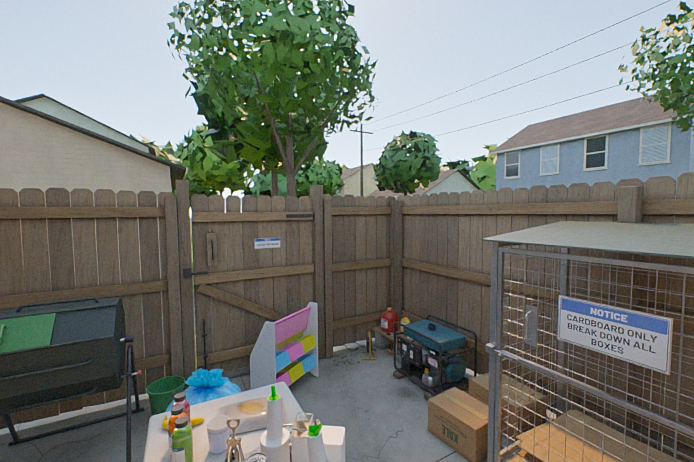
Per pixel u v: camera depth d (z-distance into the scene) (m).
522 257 2.651
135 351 2.739
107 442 2.260
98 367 1.941
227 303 3.051
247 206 3.098
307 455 0.908
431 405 2.316
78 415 2.567
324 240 3.449
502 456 1.953
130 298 2.703
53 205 2.432
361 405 2.667
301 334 3.133
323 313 3.505
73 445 2.234
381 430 2.360
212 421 1.215
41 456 2.136
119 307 2.242
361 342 3.954
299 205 3.362
